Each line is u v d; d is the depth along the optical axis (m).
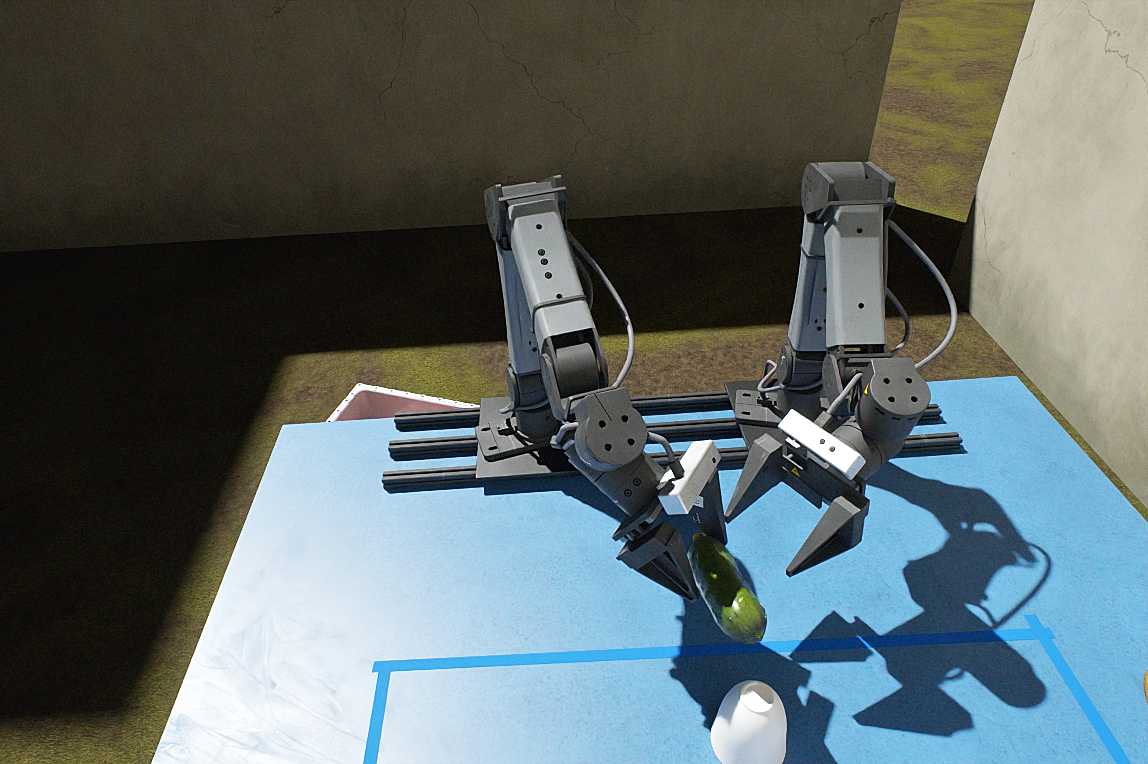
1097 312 2.328
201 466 2.474
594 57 3.405
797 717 0.811
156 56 3.297
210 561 2.149
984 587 0.936
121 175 3.615
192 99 3.417
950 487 1.074
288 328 3.139
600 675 0.859
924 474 1.097
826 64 3.483
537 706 0.832
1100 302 2.312
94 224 3.760
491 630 0.912
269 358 2.965
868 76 3.528
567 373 0.768
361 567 0.997
